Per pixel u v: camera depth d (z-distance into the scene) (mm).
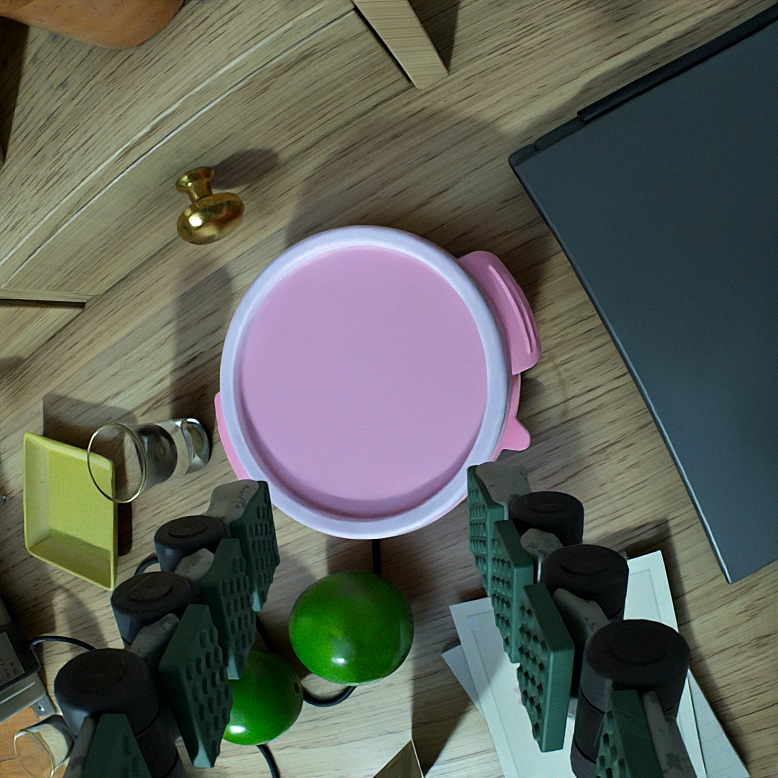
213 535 120
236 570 114
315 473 276
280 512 337
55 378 383
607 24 267
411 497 260
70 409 380
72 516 380
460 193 297
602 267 260
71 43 243
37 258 278
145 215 300
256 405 287
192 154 268
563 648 80
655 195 250
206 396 346
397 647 275
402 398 261
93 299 368
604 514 286
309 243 267
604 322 263
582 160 259
